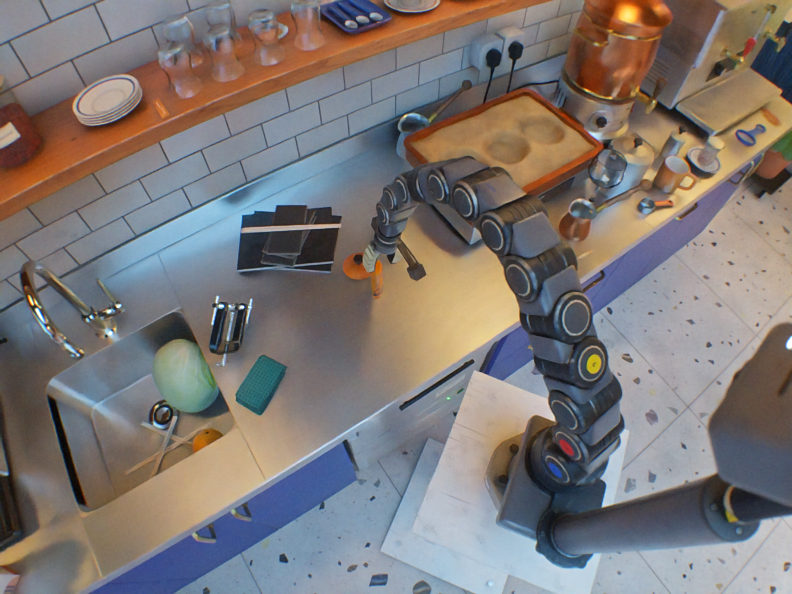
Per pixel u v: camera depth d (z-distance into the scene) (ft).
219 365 3.152
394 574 4.981
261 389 2.982
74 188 2.829
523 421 2.908
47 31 2.052
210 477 2.764
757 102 4.603
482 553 2.511
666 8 3.304
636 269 5.671
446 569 4.969
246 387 2.988
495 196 1.601
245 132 3.341
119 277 3.529
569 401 1.629
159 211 3.406
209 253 3.642
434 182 1.815
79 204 2.937
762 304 6.785
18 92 2.180
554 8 4.139
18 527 2.478
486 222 1.601
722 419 0.686
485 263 3.588
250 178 3.705
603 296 5.636
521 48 4.005
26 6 1.898
